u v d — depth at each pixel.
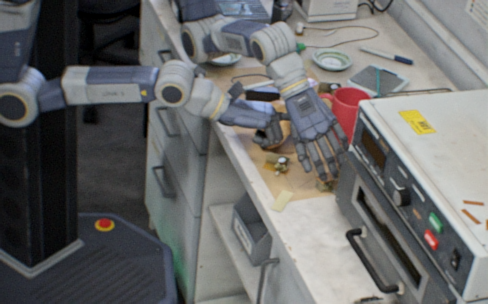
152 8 2.404
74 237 2.402
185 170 2.385
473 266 1.397
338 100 2.027
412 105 1.697
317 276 1.669
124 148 3.228
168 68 1.751
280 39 1.754
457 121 1.676
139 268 2.397
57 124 2.155
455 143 1.616
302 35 2.390
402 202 1.541
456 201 1.480
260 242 2.144
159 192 2.669
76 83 1.741
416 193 1.526
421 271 1.506
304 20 2.461
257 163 1.914
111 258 2.409
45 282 2.306
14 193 2.202
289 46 1.767
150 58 2.989
